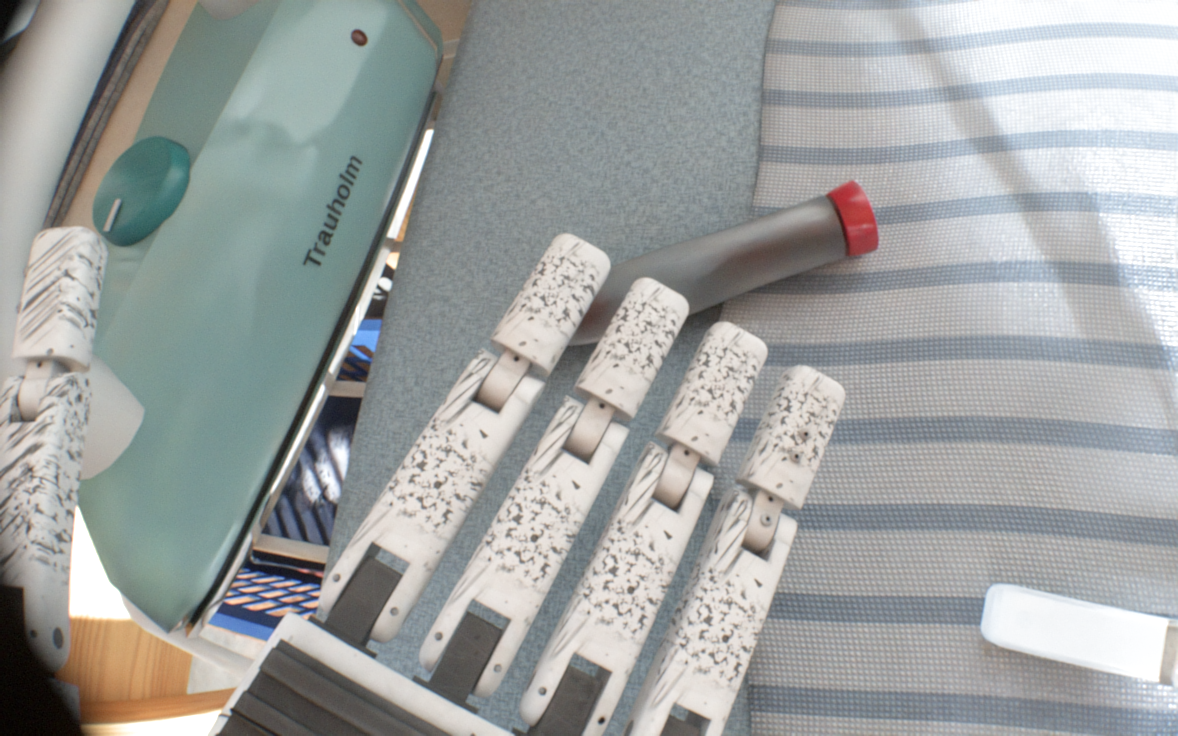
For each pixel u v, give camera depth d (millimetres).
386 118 248
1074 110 193
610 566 111
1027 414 164
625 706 159
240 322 201
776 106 217
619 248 211
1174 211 174
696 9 245
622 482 182
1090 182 183
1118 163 183
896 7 223
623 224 215
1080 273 174
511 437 118
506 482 190
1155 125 185
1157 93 189
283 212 211
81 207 294
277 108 209
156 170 187
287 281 215
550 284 128
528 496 112
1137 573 143
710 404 127
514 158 236
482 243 225
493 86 253
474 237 226
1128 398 159
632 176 221
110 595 332
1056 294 173
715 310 196
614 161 225
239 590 784
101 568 328
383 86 245
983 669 144
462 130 248
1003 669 143
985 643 146
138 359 178
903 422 170
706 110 225
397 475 109
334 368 236
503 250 222
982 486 160
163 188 184
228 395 201
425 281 224
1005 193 188
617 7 255
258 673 81
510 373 123
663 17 247
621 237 213
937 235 188
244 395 206
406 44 256
